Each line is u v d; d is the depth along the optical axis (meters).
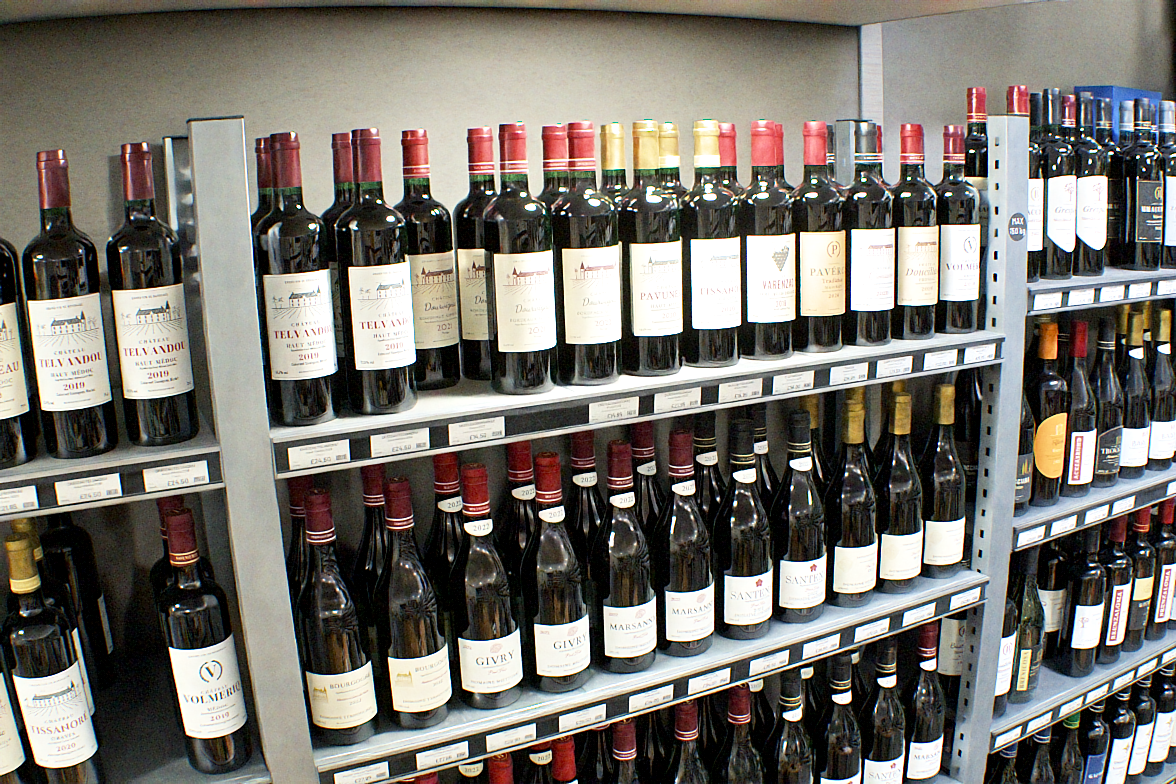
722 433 1.757
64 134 1.215
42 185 0.916
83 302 0.935
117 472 0.947
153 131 1.267
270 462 1.021
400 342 1.088
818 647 1.404
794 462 1.396
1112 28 2.047
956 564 1.545
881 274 1.361
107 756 1.106
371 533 1.237
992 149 1.426
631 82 1.560
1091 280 1.540
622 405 1.190
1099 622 1.764
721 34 1.615
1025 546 1.567
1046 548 1.837
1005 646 1.639
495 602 1.195
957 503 1.519
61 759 0.989
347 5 1.342
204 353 1.330
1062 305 1.514
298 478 1.188
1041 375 1.600
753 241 1.279
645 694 1.283
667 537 1.312
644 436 1.390
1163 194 1.666
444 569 1.271
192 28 1.262
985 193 1.475
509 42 1.462
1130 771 1.971
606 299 1.182
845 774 1.521
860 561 1.446
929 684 1.599
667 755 1.491
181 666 1.046
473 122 1.461
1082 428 1.635
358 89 1.378
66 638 0.991
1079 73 2.016
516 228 1.121
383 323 1.073
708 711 1.528
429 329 1.188
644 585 1.284
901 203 1.384
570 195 1.169
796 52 1.685
